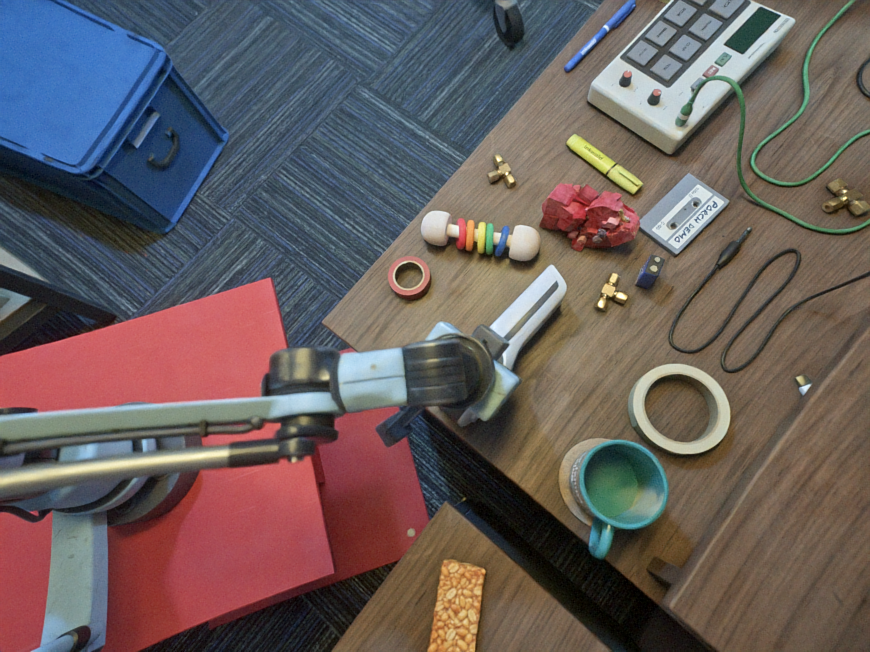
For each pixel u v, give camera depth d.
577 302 0.673
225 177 1.659
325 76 1.737
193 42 1.816
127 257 1.605
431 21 1.761
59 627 0.631
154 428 0.370
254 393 0.779
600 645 0.513
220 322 0.817
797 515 0.454
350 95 1.707
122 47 1.408
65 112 1.363
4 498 0.535
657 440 0.594
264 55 1.780
